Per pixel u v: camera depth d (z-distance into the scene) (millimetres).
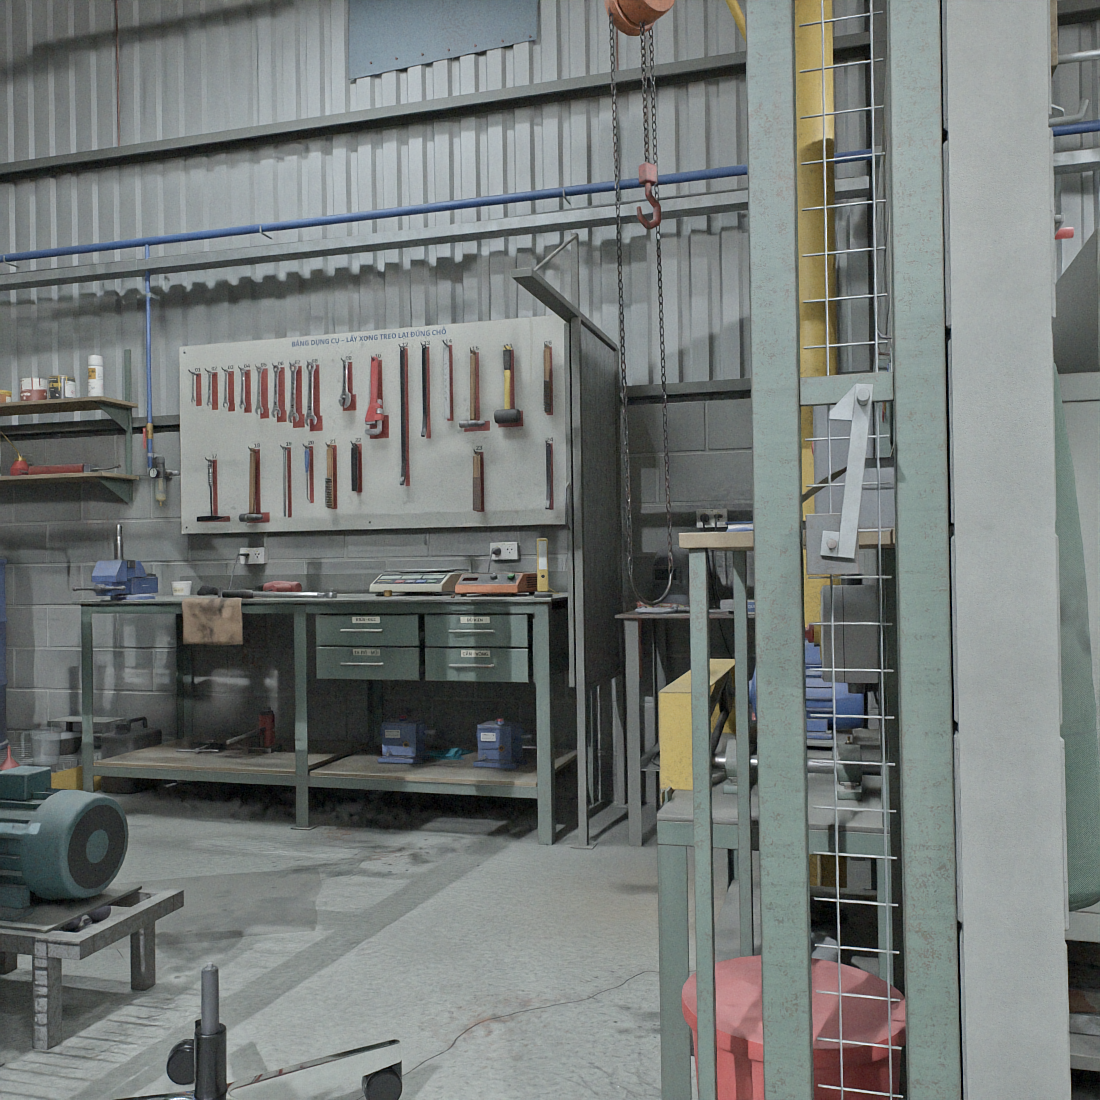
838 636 1680
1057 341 2132
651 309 4311
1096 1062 1781
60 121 5143
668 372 4267
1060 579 1595
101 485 4941
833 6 4105
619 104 4355
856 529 1002
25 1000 2381
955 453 1052
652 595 4178
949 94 1056
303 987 2422
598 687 4239
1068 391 1795
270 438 4610
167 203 4987
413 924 2831
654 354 4306
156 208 4980
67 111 5130
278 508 4596
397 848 3588
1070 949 2239
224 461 4676
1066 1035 1021
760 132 1110
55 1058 2097
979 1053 1043
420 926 2814
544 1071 2006
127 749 4523
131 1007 2331
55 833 2217
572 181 4388
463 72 4535
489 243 4498
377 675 3786
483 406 4323
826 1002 1352
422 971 2505
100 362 4783
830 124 2838
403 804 4242
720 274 4225
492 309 4489
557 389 4231
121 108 5065
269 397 4613
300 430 4567
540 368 4252
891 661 1581
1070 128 3680
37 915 2247
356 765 3973
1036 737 1029
